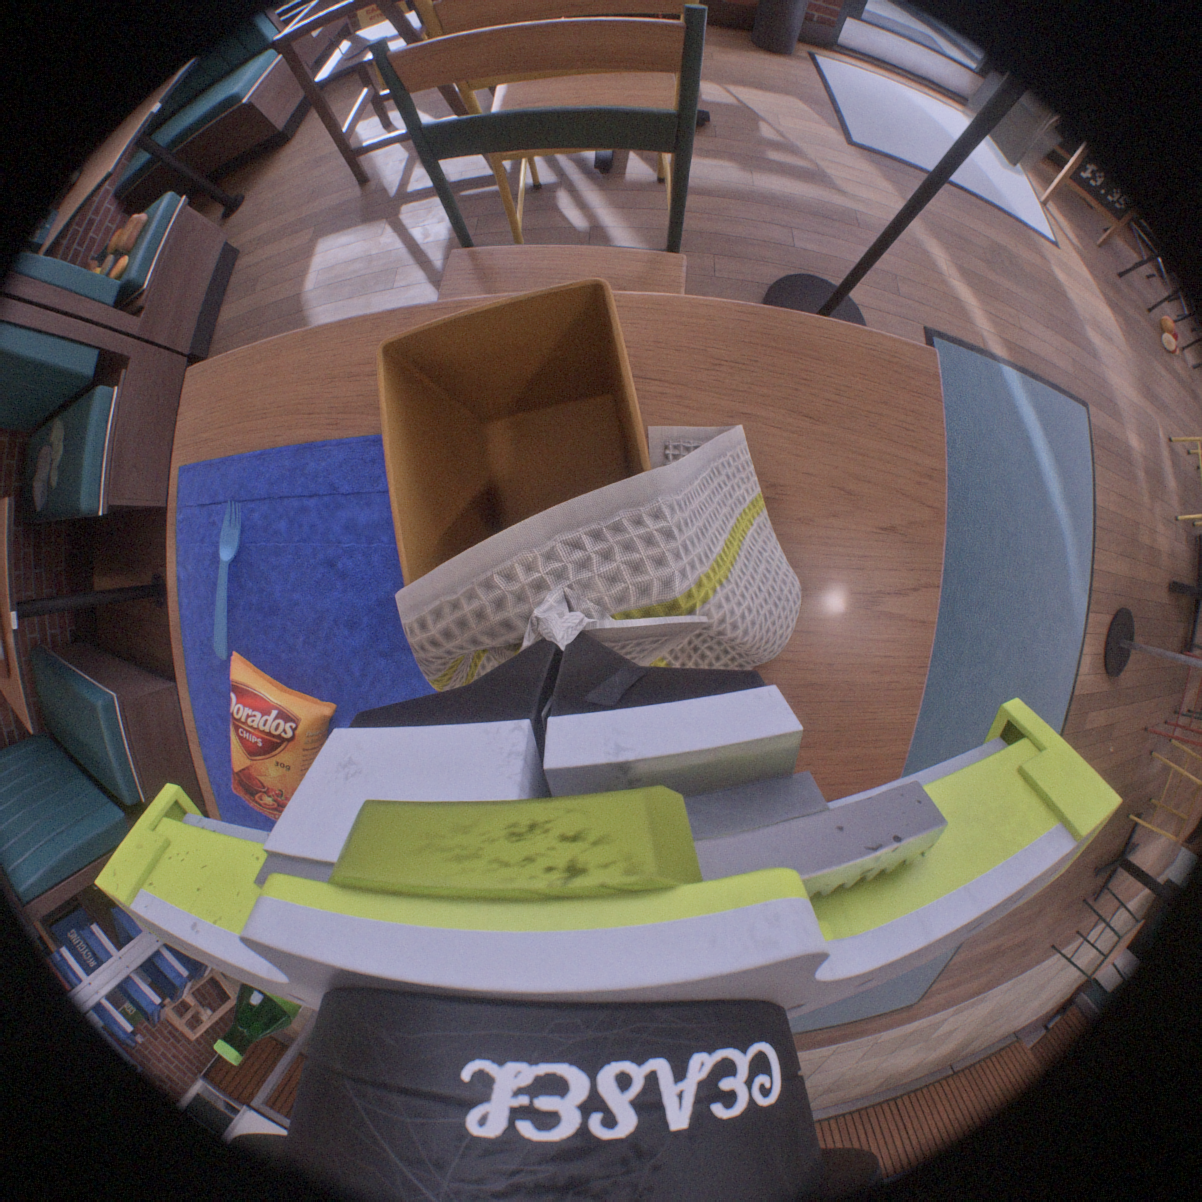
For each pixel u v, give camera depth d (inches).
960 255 32.23
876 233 33.60
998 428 34.57
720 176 34.72
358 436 11.36
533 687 3.15
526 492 10.96
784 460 10.44
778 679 11.03
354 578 11.62
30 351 13.56
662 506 5.56
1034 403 33.29
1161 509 30.43
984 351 33.67
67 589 42.94
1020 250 30.03
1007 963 41.49
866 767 11.04
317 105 21.50
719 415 10.47
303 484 11.50
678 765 2.18
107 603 36.30
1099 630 34.97
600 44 7.59
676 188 15.56
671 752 2.15
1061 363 31.81
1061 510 34.29
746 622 7.17
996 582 36.54
